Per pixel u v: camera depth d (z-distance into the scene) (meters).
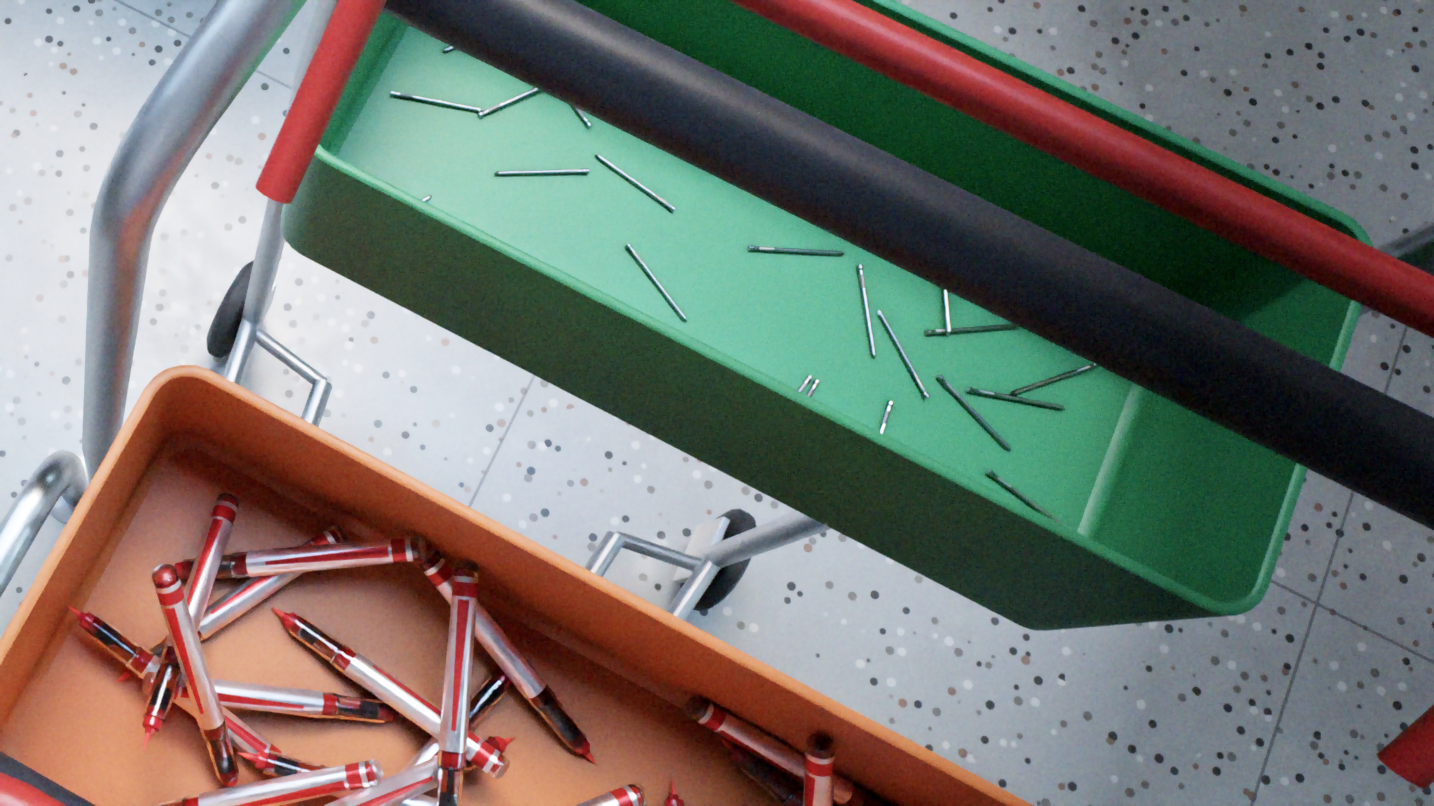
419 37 0.677
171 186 0.448
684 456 1.433
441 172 0.659
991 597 0.596
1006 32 1.568
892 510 0.564
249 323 1.316
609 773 0.590
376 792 0.548
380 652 0.600
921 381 0.638
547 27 0.403
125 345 0.583
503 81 0.672
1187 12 1.579
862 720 0.486
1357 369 1.474
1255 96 1.554
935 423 0.633
